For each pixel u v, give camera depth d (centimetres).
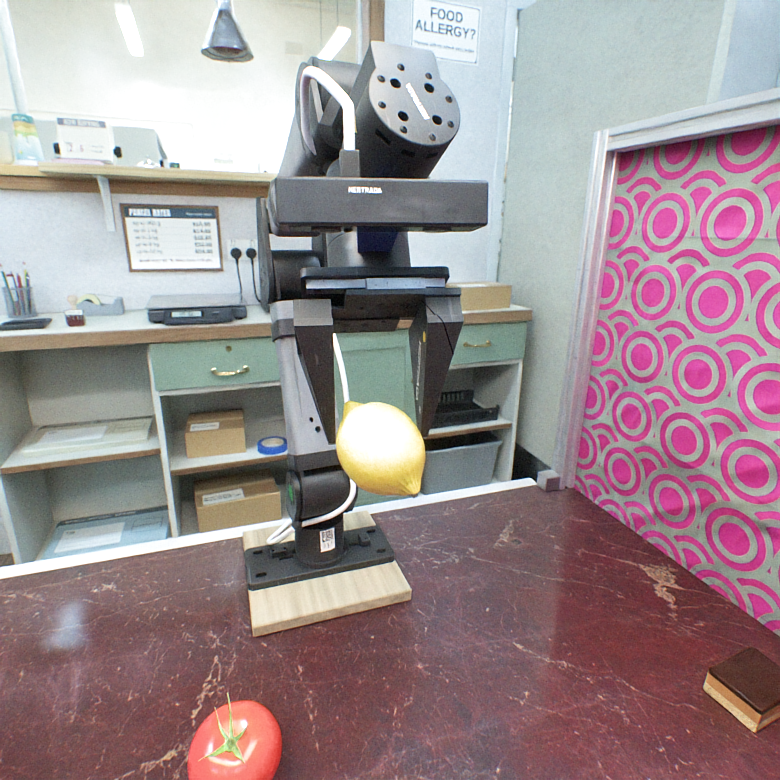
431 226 29.4
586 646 54.8
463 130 207.0
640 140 65.1
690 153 61.8
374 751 43.5
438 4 189.1
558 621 58.2
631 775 41.9
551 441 203.8
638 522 74.9
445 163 208.3
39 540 174.9
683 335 64.9
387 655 53.2
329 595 59.5
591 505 82.8
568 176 180.9
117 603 59.9
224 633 55.7
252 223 188.7
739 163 56.2
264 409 208.8
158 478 201.5
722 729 45.9
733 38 240.7
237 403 204.0
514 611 59.6
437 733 45.1
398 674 51.0
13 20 575.5
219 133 680.9
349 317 36.8
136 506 201.6
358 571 63.7
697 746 44.3
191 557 68.4
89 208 169.2
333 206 28.0
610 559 69.3
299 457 57.4
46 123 287.3
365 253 34.1
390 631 56.4
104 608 59.1
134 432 169.7
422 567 67.1
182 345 154.3
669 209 65.3
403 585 61.3
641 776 41.8
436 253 218.6
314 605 57.9
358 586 61.0
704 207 60.6
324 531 61.4
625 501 77.1
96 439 163.8
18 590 61.8
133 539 177.4
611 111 159.2
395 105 28.9
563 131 181.4
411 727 45.6
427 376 34.7
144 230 176.2
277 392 208.6
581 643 55.1
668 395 67.9
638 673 51.5
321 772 41.7
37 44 588.8
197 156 679.5
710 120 56.6
